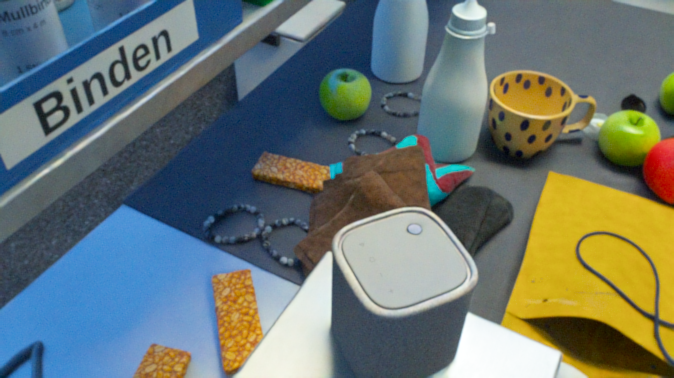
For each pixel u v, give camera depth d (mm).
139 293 663
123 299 656
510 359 493
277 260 693
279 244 715
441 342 450
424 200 672
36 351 600
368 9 1148
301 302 531
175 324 634
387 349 430
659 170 752
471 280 425
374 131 864
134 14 336
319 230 686
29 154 305
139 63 352
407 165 686
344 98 850
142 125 366
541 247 685
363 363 455
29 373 591
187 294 663
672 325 591
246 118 893
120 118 348
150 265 691
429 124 794
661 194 763
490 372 485
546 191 781
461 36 711
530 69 1004
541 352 499
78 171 332
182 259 698
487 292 669
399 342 425
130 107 355
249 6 449
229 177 799
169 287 669
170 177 797
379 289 420
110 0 366
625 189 795
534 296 627
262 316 644
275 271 686
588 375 597
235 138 858
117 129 348
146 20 345
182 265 692
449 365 489
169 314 643
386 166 699
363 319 421
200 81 401
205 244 716
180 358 589
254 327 616
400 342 426
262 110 908
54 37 332
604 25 1118
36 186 310
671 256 687
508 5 1169
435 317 421
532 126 774
